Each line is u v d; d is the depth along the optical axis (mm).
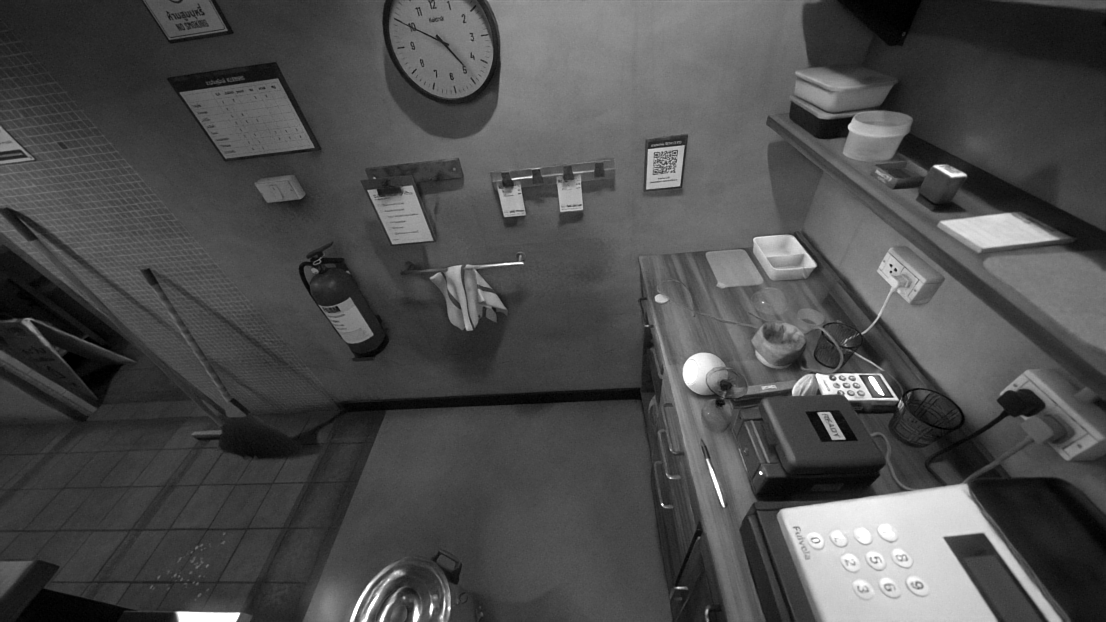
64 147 1170
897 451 765
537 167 1170
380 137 1123
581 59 976
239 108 1068
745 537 654
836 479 666
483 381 1922
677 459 992
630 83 1010
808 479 669
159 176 1226
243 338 1751
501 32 943
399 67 963
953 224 573
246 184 1236
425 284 1500
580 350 1740
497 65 982
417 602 1076
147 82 1041
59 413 2258
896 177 690
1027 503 498
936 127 779
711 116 1058
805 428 681
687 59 970
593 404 1977
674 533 1113
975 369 734
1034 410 598
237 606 1496
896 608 480
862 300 1025
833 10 895
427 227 1262
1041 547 463
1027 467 656
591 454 1780
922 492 540
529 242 1355
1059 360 420
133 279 1527
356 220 1314
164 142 1151
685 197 1222
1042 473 635
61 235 1392
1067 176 574
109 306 1635
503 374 1878
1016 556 463
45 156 1192
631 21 920
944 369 799
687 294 1178
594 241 1344
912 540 513
